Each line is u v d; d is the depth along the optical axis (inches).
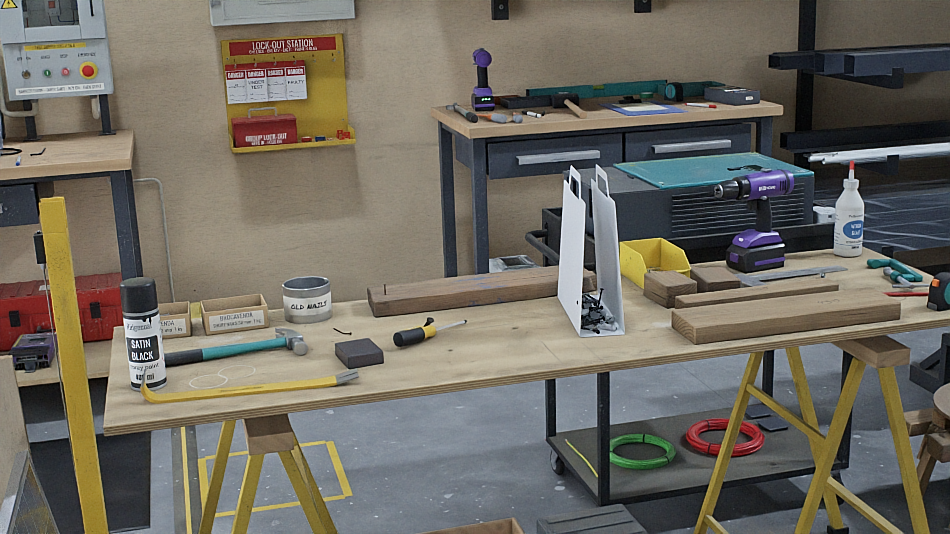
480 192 160.96
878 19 196.46
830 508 116.85
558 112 168.36
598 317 94.52
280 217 178.70
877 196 176.47
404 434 146.83
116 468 139.48
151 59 167.98
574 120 160.41
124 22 165.74
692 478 120.86
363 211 181.83
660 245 107.44
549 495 129.27
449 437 145.47
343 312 98.45
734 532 119.66
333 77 175.09
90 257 172.82
